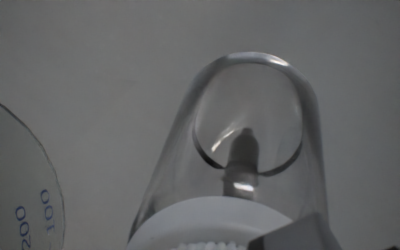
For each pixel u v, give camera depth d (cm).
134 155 24.1
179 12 22.9
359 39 23.0
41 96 23.8
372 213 24.1
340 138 23.7
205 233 6.8
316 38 23.0
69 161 24.2
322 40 23.0
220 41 23.1
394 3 22.7
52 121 24.0
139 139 24.0
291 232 5.7
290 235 5.6
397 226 24.2
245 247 6.8
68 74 23.6
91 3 23.0
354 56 23.1
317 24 22.9
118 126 23.9
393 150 23.7
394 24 22.8
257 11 22.8
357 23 22.9
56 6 23.0
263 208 7.2
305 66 23.2
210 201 7.2
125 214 24.5
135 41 23.2
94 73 23.5
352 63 23.1
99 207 24.5
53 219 23.2
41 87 23.8
